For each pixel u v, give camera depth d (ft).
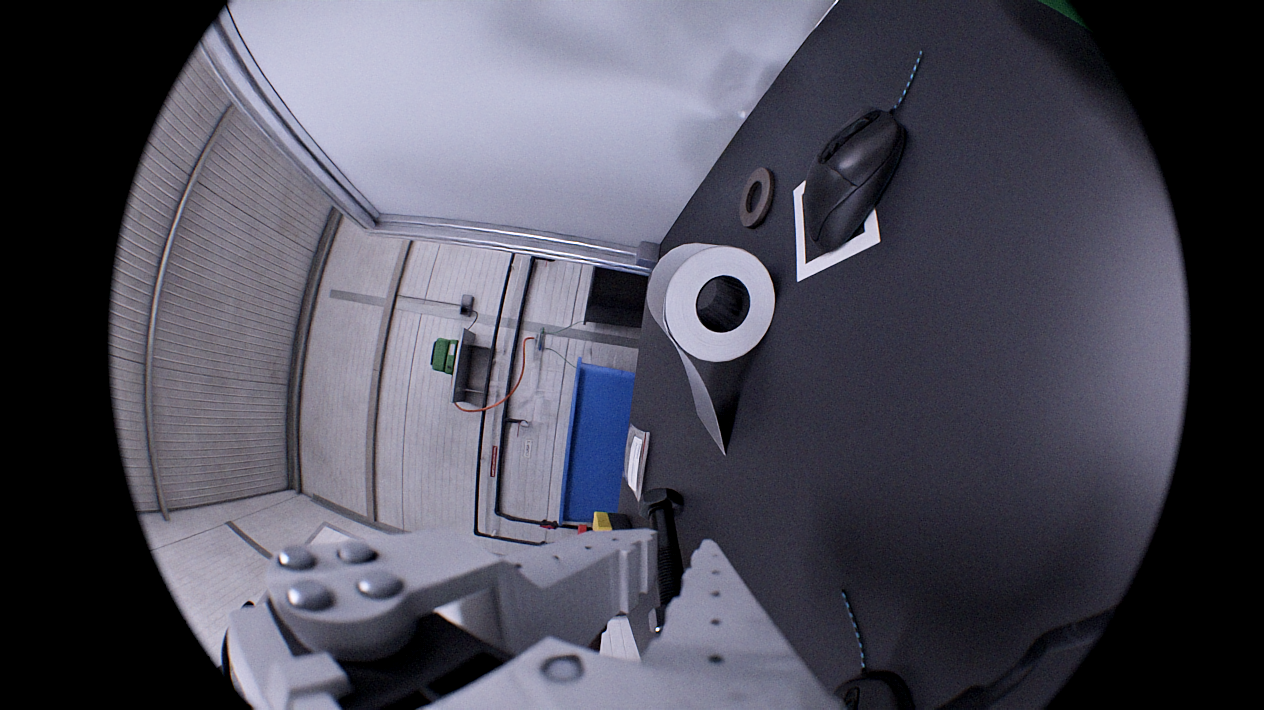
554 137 1.112
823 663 0.287
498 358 6.371
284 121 0.601
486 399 5.937
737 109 0.882
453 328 6.222
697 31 0.614
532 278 6.724
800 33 0.545
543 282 6.763
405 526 5.355
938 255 0.295
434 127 0.996
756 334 0.683
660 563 0.788
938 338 0.291
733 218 0.950
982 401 0.221
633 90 0.861
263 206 3.232
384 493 5.351
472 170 1.326
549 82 0.830
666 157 1.190
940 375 0.282
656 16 0.579
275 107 0.496
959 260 0.264
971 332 0.246
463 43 0.622
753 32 0.583
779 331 0.643
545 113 0.978
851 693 0.192
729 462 0.747
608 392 4.905
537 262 6.783
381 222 1.739
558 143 1.148
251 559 1.653
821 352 0.508
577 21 0.599
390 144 1.050
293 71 0.415
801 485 0.487
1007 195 0.187
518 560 0.183
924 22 0.219
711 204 1.165
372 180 1.316
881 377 0.374
